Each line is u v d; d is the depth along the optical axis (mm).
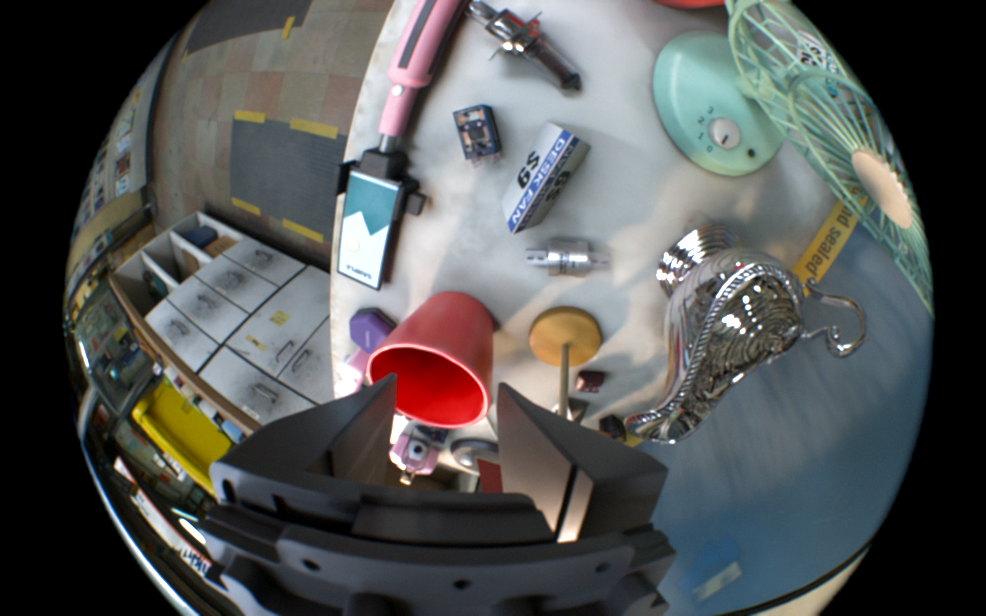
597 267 226
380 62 158
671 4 88
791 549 85
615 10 110
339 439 54
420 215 242
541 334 281
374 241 246
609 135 175
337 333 361
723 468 195
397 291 298
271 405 779
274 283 1117
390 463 1271
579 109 168
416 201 215
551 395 356
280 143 972
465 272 270
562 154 152
